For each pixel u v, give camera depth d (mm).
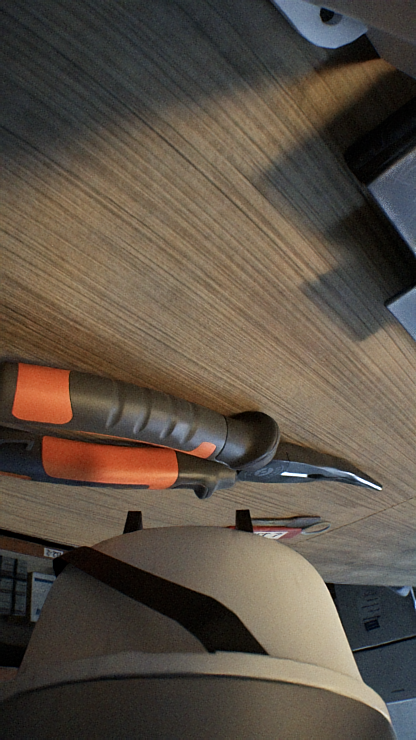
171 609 60
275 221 119
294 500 293
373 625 2265
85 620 75
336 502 309
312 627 76
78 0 68
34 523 284
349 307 149
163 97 88
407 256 132
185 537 97
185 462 198
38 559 1484
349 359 173
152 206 111
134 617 73
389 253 131
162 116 92
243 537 100
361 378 185
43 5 67
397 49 67
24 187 101
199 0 71
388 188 92
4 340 143
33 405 129
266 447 181
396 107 93
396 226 101
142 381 170
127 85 85
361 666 2189
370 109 93
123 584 72
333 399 195
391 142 91
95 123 91
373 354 172
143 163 101
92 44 76
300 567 96
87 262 123
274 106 92
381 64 84
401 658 2060
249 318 149
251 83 87
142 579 73
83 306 136
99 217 112
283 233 122
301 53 82
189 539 96
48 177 100
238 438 179
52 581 1674
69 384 134
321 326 156
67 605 82
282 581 87
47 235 114
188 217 115
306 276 136
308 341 162
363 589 2415
